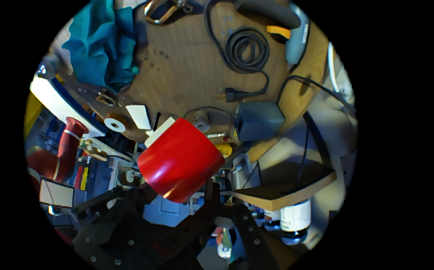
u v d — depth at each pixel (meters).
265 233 0.234
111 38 0.077
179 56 0.149
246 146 0.297
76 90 0.165
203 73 0.181
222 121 0.319
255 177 0.530
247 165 0.703
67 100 0.238
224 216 0.051
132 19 0.073
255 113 0.210
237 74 0.174
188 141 0.095
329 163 0.071
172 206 3.727
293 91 0.144
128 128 0.362
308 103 0.110
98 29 0.055
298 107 0.140
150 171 0.090
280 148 0.283
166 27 0.099
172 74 0.183
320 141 0.103
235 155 0.301
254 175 0.549
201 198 1.237
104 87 0.186
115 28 0.067
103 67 0.125
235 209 0.051
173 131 0.106
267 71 0.153
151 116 0.301
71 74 0.117
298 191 0.079
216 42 0.119
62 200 0.179
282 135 0.225
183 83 0.203
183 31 0.107
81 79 0.142
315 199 0.086
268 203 0.095
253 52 0.122
